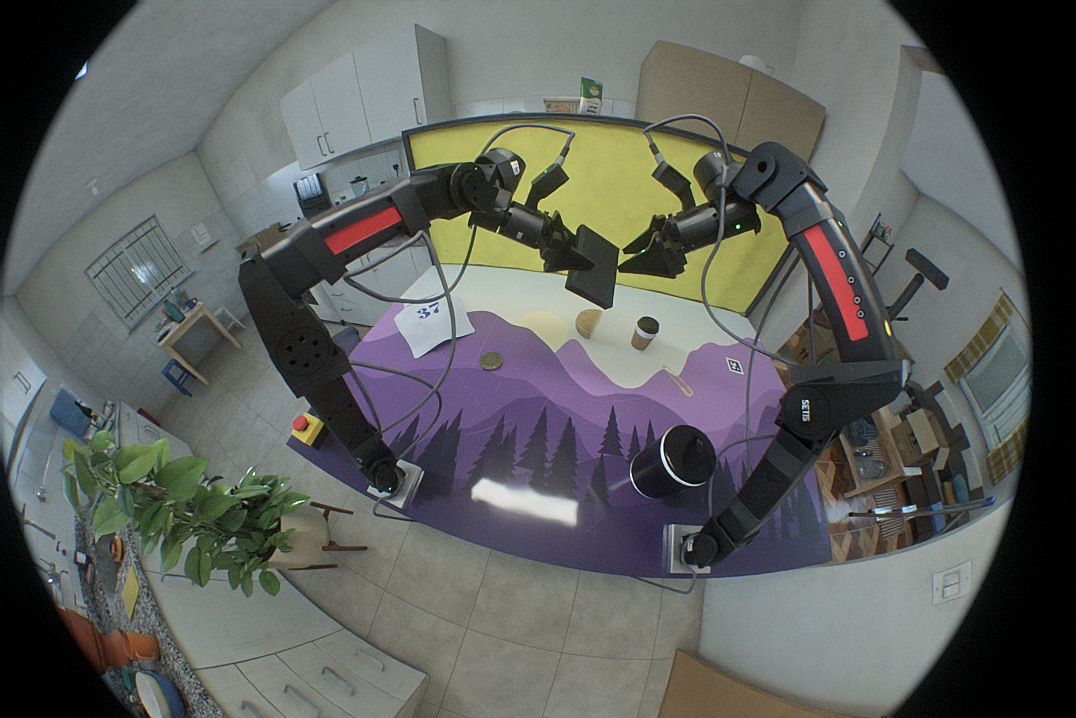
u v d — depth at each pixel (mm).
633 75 636
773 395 518
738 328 724
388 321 784
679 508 373
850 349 92
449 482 438
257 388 1586
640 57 555
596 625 685
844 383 93
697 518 353
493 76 784
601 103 630
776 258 566
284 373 154
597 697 446
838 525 622
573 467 452
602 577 831
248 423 1343
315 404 205
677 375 592
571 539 361
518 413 540
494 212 289
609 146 538
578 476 439
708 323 741
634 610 706
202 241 1586
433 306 715
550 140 571
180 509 235
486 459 470
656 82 476
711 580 689
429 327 664
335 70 585
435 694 468
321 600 690
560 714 405
